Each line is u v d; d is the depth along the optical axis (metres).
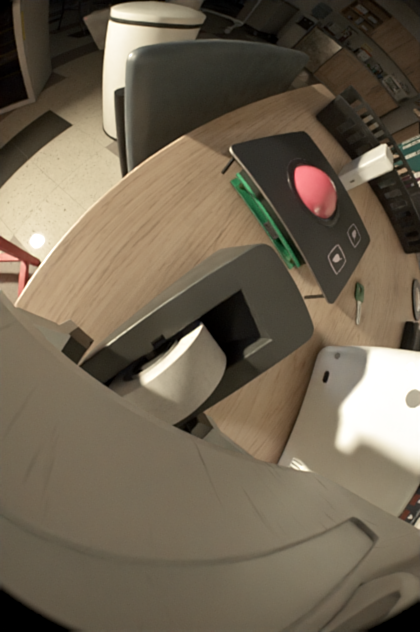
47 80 0.509
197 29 0.278
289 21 1.118
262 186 0.109
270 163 0.114
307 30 1.094
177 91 0.121
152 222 0.126
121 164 0.213
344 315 0.199
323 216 0.129
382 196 0.263
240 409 0.144
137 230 0.122
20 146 0.536
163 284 0.127
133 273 0.120
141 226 0.123
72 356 0.063
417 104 0.979
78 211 0.708
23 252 0.483
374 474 0.075
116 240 0.116
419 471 0.052
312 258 0.122
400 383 0.092
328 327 0.186
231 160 0.114
